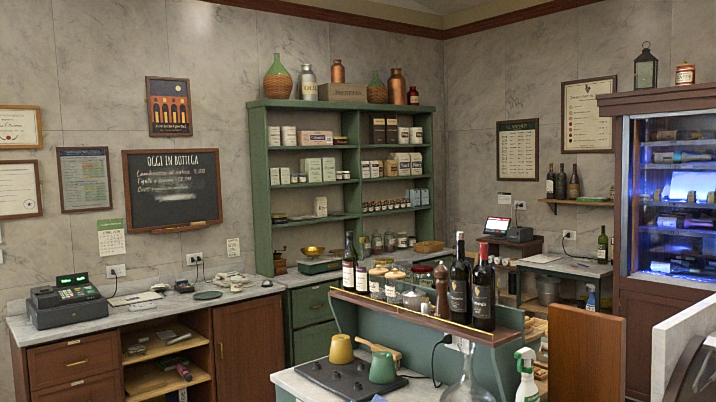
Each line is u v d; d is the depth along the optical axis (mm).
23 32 3107
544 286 4298
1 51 3045
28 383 2733
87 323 2936
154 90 3588
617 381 1719
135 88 3520
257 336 3550
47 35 3185
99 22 3360
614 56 4065
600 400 1769
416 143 4897
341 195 4640
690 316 1814
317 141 4185
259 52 4079
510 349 1730
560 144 4473
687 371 1731
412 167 4873
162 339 3402
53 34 3204
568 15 4321
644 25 3879
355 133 4448
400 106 4660
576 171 4304
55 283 3286
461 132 5288
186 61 3726
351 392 1975
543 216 4657
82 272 3179
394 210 4743
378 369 2038
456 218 5435
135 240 3575
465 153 5271
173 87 3667
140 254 3601
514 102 4785
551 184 4454
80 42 3299
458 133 5319
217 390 3391
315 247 4197
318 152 4461
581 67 4274
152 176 3605
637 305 3462
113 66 3427
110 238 3467
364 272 2254
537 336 1938
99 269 3442
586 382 1803
